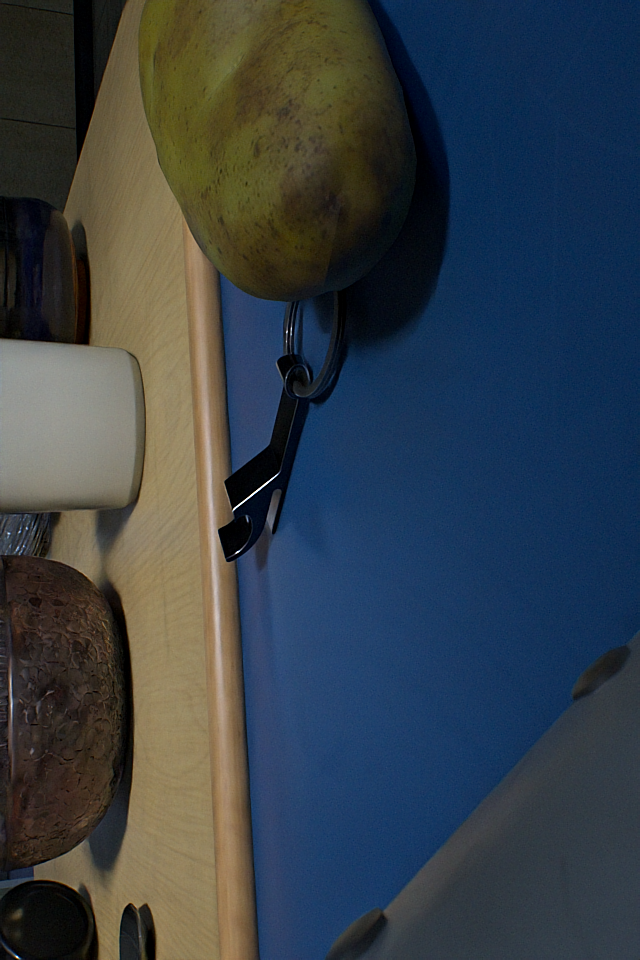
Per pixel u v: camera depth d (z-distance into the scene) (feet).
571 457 0.510
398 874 0.692
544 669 0.532
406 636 0.680
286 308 0.855
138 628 1.716
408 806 0.678
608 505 0.483
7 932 1.998
